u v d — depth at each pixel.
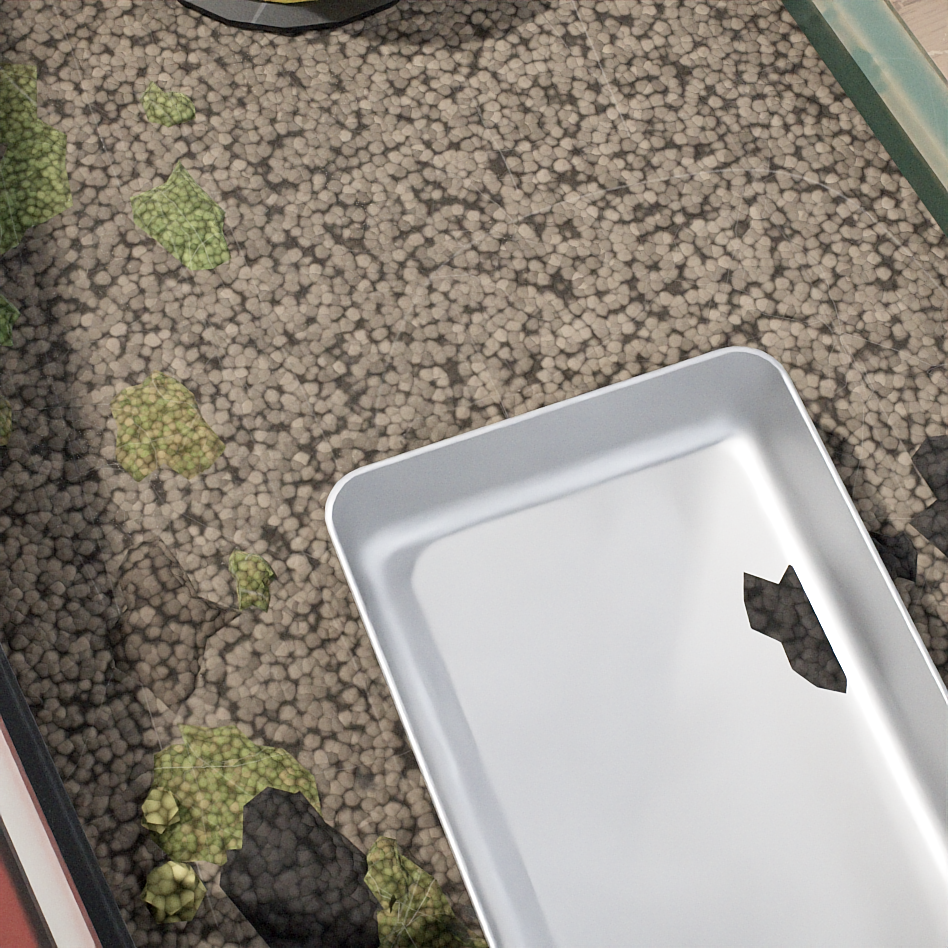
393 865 0.339
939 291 0.385
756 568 0.360
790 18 0.411
